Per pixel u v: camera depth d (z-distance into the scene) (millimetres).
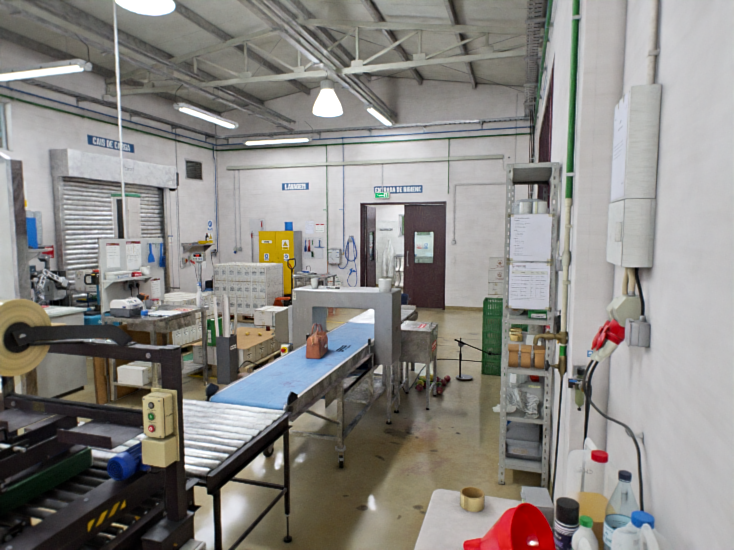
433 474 3599
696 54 1199
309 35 6345
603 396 2225
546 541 1445
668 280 1371
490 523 1687
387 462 3785
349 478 3543
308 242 11717
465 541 1540
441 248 10969
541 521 1456
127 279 5036
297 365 3735
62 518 1588
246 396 3044
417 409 4896
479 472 3628
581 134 2153
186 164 11167
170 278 10751
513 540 1486
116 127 9208
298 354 4063
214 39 8291
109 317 4904
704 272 1106
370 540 2837
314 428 4432
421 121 10689
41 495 1951
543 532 1455
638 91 1509
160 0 3665
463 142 10472
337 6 7360
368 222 11575
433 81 10540
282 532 2913
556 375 3146
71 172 7898
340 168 11324
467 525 1675
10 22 6896
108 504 1704
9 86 7275
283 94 11479
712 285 1059
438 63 7199
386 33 7837
